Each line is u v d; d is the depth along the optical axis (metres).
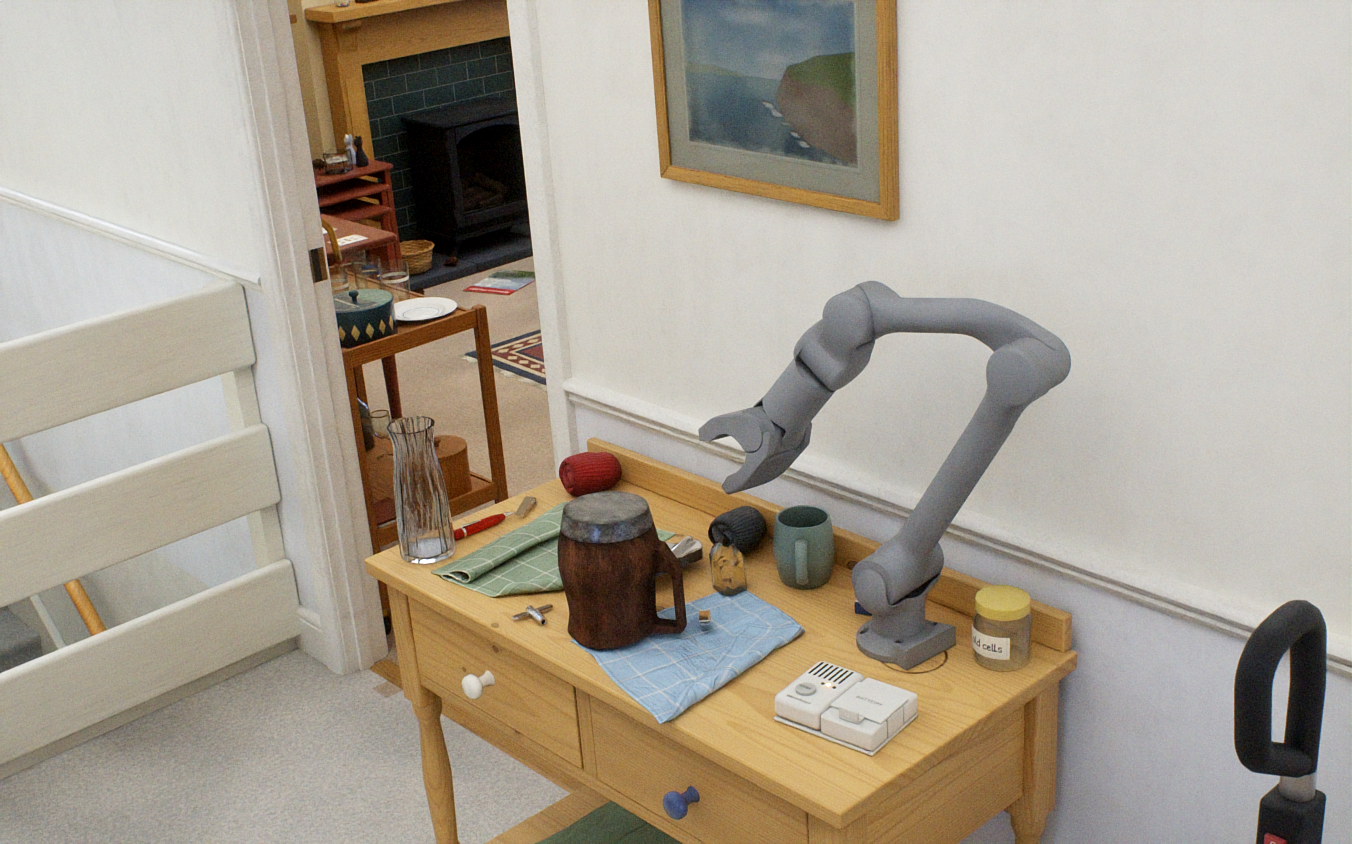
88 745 3.397
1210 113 1.635
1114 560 1.903
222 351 3.368
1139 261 1.752
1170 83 1.658
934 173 1.922
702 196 2.237
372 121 6.397
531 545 2.308
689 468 2.452
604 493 2.060
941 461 2.062
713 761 1.841
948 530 2.075
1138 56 1.675
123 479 3.285
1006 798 2.005
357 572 3.527
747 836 1.876
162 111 3.394
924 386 2.043
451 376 5.351
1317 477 1.676
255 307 3.363
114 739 3.412
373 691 3.522
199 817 3.130
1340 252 1.580
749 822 1.864
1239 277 1.669
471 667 2.242
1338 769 1.770
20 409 3.102
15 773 3.317
